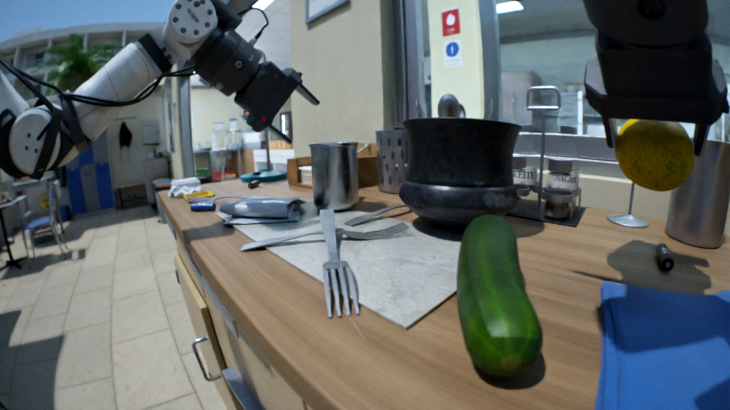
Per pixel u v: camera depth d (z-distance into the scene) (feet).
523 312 0.390
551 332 0.506
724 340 0.253
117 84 0.907
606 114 0.569
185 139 11.380
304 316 0.631
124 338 4.033
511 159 1.052
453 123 0.955
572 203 1.203
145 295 5.668
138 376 3.236
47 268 6.039
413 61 2.504
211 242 1.105
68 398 2.197
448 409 0.365
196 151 22.674
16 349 2.390
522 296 0.438
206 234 1.204
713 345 0.265
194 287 1.925
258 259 0.949
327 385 0.427
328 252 0.929
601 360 0.387
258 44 14.919
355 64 2.744
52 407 1.833
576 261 0.810
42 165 0.671
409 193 1.114
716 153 0.612
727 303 0.329
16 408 1.175
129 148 15.159
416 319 0.596
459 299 0.538
